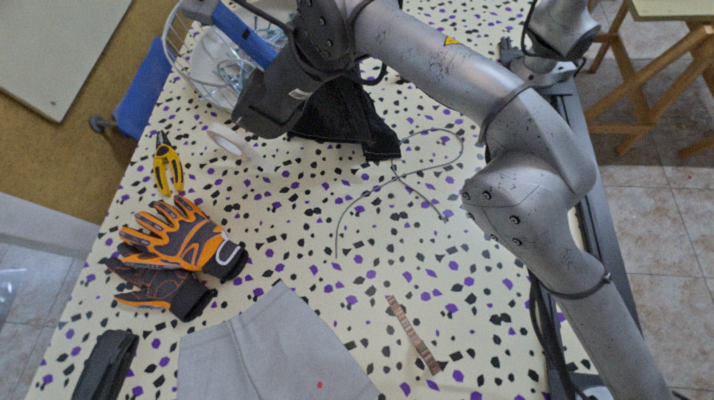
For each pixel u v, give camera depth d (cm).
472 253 51.6
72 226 70.1
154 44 82.2
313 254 53.8
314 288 51.4
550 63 57.7
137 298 50.5
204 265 49.8
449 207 55.3
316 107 62.3
